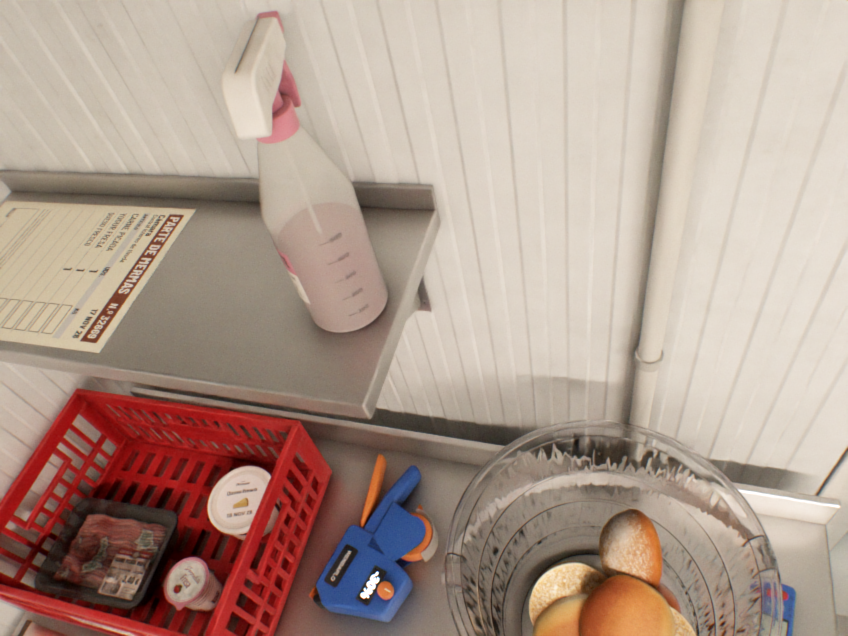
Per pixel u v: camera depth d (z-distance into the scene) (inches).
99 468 42.20
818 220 22.36
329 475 39.91
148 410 39.12
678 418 34.44
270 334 23.84
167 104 26.43
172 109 26.57
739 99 19.81
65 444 39.39
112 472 43.15
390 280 24.47
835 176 20.89
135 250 28.50
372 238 26.17
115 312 26.14
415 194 26.07
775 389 30.34
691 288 26.66
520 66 20.82
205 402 43.06
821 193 21.51
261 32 16.95
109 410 41.41
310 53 22.60
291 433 35.04
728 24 18.12
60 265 28.81
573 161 23.17
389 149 25.11
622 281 27.31
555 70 20.69
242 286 25.78
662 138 21.57
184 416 38.72
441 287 31.06
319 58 22.72
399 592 33.60
